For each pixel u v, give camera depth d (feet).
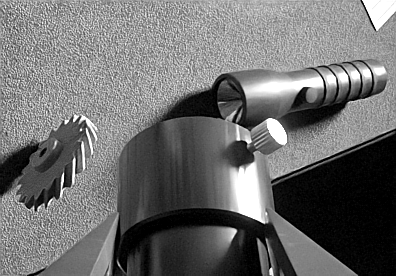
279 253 0.717
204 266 0.738
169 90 1.494
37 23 1.348
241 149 0.846
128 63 1.444
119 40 1.429
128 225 0.810
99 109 1.427
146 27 1.452
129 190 0.844
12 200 1.368
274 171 1.646
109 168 1.453
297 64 1.638
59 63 1.378
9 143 1.352
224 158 0.824
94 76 1.414
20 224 1.381
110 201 1.463
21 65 1.344
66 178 1.215
